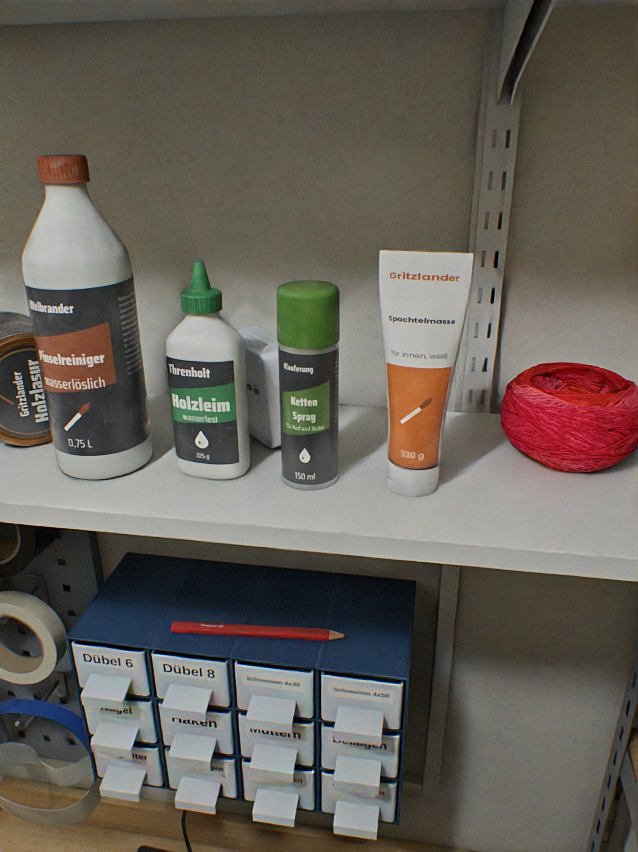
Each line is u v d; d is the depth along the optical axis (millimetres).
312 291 469
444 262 461
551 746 836
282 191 621
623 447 527
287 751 694
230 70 587
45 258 473
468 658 802
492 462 567
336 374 502
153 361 714
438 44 553
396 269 470
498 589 756
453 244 615
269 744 699
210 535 495
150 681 694
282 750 695
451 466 562
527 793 875
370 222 619
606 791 797
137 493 526
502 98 550
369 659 657
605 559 448
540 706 813
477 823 913
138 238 662
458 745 861
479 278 610
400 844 940
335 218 623
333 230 628
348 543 477
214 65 588
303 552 780
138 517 499
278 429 581
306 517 493
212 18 573
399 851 936
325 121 591
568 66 544
